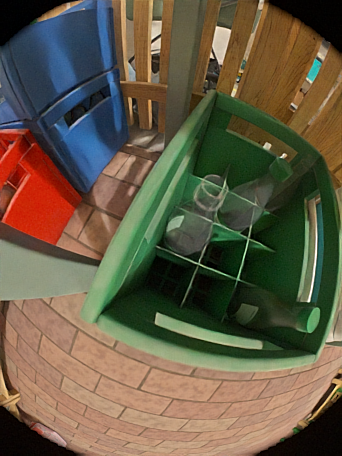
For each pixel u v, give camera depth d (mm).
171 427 192
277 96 222
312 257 210
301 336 119
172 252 284
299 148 212
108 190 482
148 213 126
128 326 92
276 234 321
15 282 69
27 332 292
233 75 234
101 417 189
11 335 263
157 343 87
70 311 350
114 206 464
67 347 305
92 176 450
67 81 171
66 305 355
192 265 315
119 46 211
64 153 293
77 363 289
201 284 403
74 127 277
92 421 163
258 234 420
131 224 113
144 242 162
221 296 302
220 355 86
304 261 196
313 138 251
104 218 449
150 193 123
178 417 223
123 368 303
